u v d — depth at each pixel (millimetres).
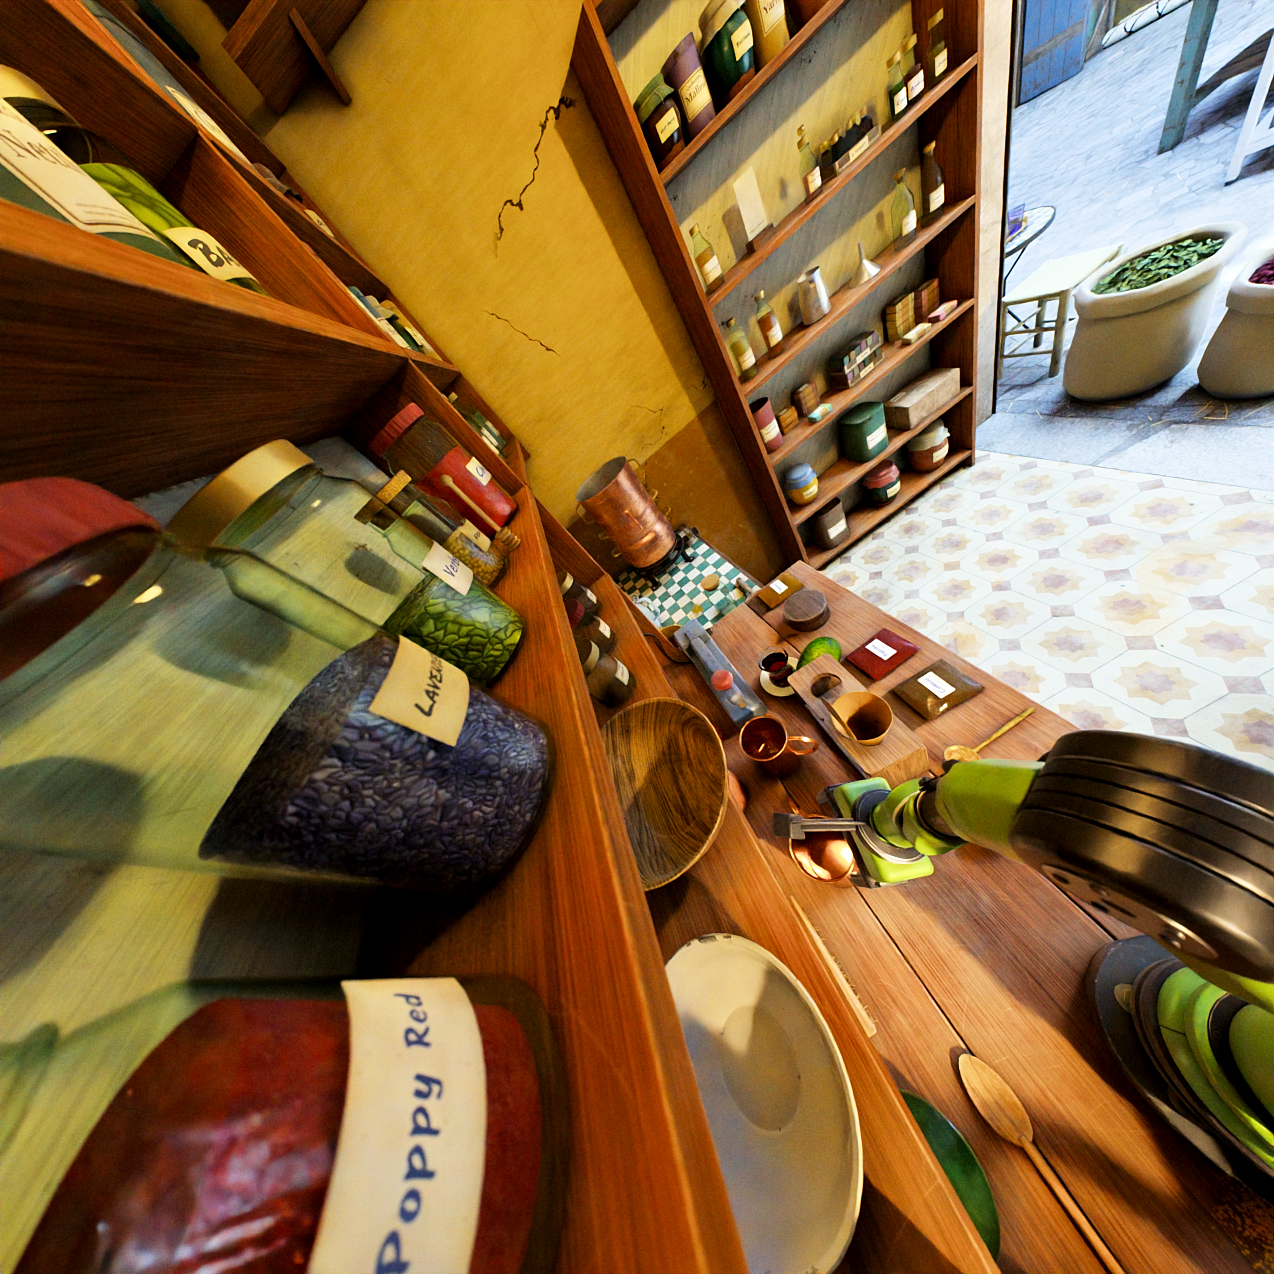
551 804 176
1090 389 1595
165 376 182
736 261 1236
